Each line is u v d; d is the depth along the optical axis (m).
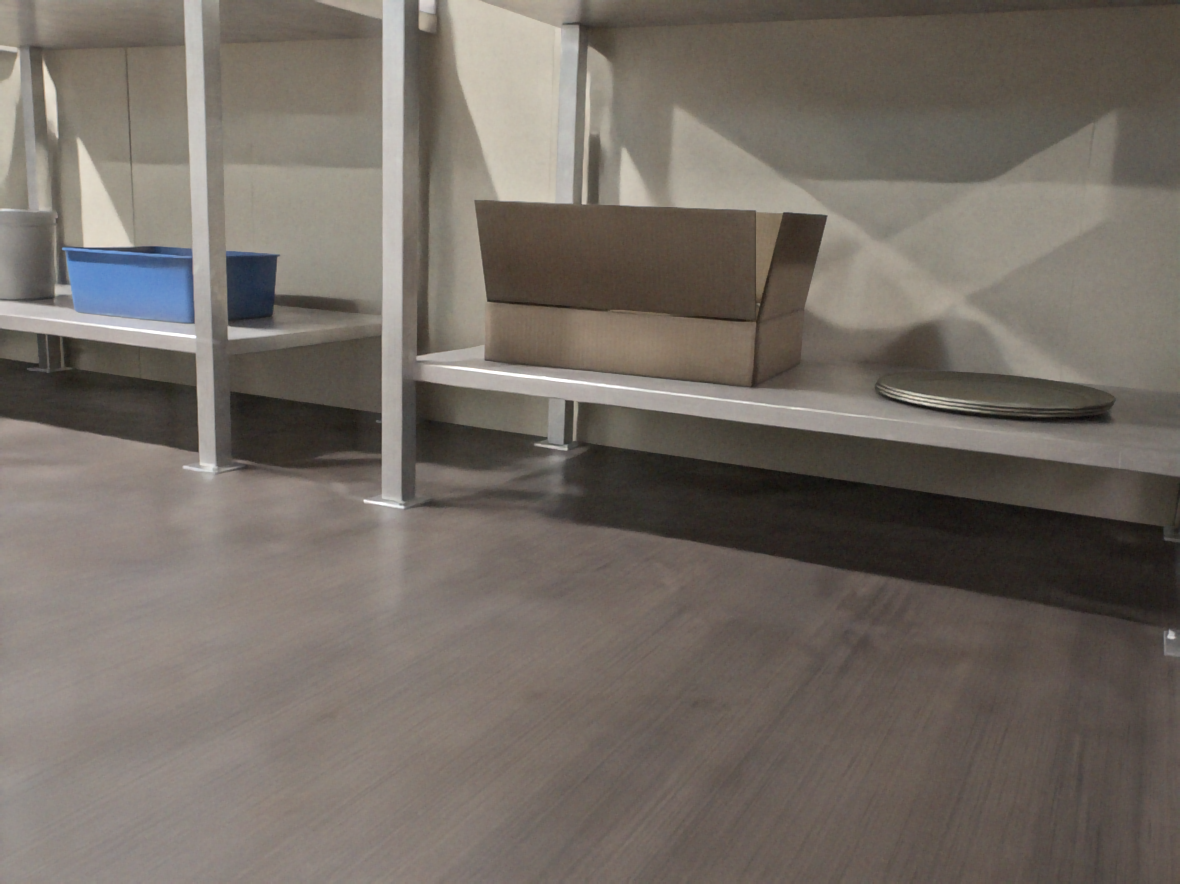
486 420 2.413
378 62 2.387
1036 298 1.865
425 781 0.927
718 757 0.989
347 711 1.048
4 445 2.071
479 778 0.935
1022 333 1.885
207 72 1.812
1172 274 1.768
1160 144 1.746
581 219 1.641
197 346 1.914
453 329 2.413
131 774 0.919
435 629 1.259
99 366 2.947
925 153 1.908
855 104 1.948
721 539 1.656
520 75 2.237
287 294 2.610
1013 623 1.355
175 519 1.644
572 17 2.023
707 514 1.792
